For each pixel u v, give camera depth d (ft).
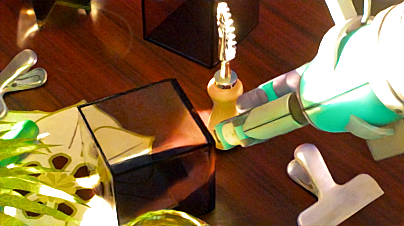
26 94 2.814
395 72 1.579
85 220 2.485
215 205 2.522
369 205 2.522
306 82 1.711
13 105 2.783
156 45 2.964
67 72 2.880
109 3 3.107
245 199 2.536
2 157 2.103
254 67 2.894
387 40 1.588
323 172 2.514
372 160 2.632
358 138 2.689
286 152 2.653
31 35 2.998
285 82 1.994
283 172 2.602
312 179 2.502
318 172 2.508
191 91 2.822
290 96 1.776
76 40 2.981
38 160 2.630
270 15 3.064
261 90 2.022
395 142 1.732
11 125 2.723
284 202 2.529
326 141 2.682
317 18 3.053
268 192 2.553
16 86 2.804
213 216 2.497
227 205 2.522
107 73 2.876
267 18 3.053
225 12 2.345
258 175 2.595
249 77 2.863
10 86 2.792
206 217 2.495
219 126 1.929
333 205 2.493
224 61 2.453
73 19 3.051
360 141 2.681
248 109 2.028
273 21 3.043
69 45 2.965
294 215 2.499
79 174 2.598
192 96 2.807
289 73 1.998
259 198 2.539
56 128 2.714
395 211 2.508
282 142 2.679
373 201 2.531
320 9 3.084
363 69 1.646
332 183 2.519
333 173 2.599
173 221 2.036
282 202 2.529
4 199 2.025
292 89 1.991
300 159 2.502
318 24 3.032
